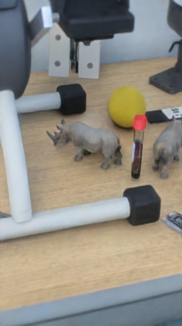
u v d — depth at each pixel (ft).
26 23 3.338
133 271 3.331
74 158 4.058
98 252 3.412
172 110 4.574
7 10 3.304
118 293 6.302
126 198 3.573
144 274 3.364
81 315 6.219
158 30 5.233
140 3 5.081
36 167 3.986
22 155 3.384
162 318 6.590
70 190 3.821
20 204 3.364
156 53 5.317
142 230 3.569
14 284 3.195
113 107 4.284
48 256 3.368
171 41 5.314
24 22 3.322
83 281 3.252
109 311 6.310
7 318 5.993
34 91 4.732
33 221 3.400
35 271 3.275
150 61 5.215
